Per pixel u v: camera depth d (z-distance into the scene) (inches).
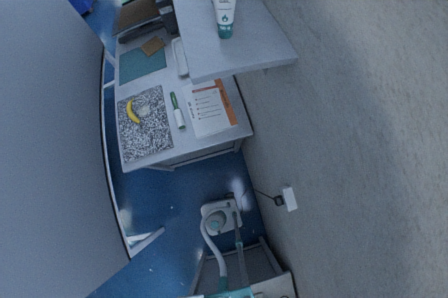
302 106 13.97
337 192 11.80
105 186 34.83
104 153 38.58
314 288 19.88
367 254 8.45
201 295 30.50
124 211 63.13
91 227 25.69
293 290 30.47
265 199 45.35
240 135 35.60
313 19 8.10
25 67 13.66
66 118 25.45
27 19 10.80
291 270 33.39
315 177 15.10
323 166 13.21
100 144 36.79
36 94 17.14
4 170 9.98
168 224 62.71
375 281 7.25
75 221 22.07
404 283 4.62
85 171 29.03
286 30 11.59
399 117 5.12
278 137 22.59
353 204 9.92
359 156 8.58
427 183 4.04
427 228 3.88
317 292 18.75
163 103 35.82
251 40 11.69
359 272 9.27
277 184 29.48
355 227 9.87
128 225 62.27
